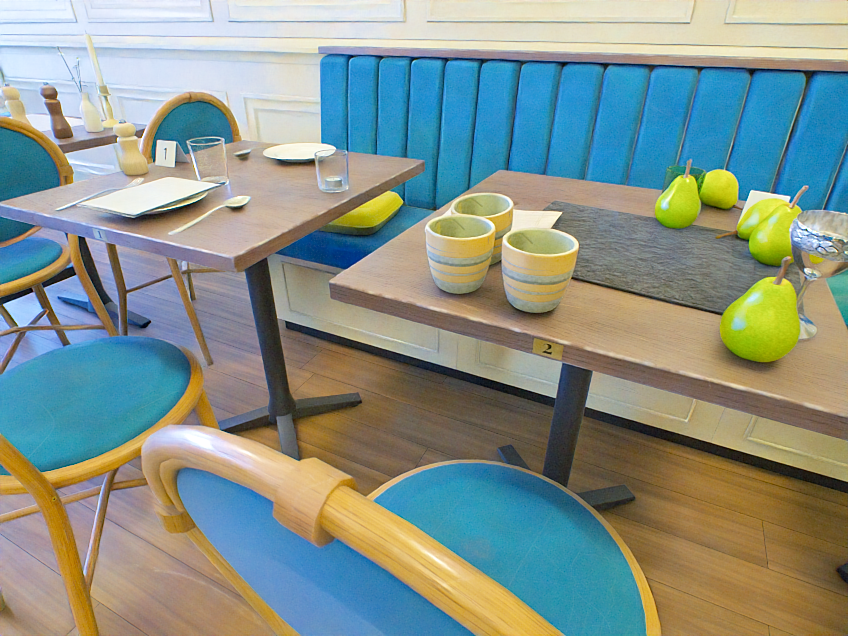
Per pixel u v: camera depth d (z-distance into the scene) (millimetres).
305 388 1628
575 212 919
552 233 603
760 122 1277
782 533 1167
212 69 2103
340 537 197
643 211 939
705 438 1331
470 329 599
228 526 288
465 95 1579
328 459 1361
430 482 698
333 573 231
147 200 896
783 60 1221
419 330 1601
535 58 1463
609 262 723
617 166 1457
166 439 267
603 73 1413
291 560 251
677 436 1410
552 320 586
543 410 1542
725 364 511
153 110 2373
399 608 214
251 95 2068
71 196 1000
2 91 1419
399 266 715
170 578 1063
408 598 207
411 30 1668
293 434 1386
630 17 1383
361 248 1484
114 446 776
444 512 651
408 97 1679
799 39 1255
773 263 701
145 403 841
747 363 512
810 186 1276
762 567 1092
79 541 1137
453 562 186
